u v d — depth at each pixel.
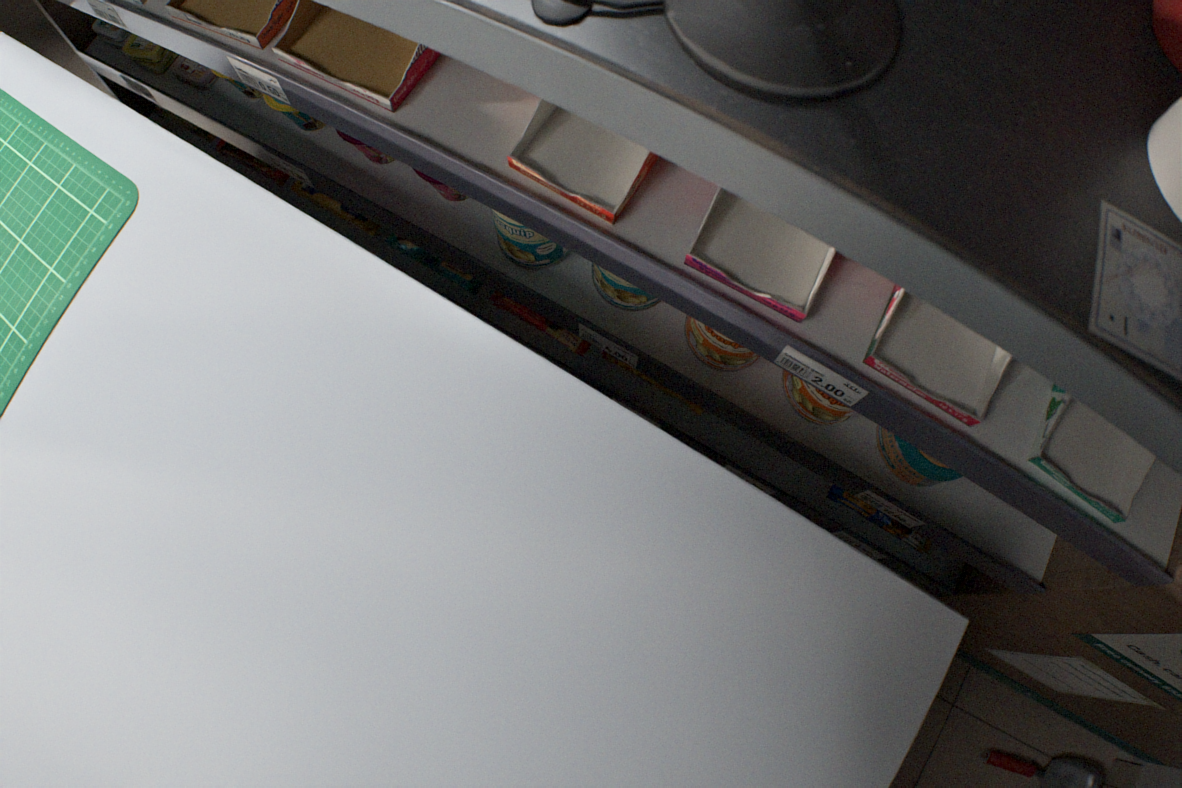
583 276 0.603
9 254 0.421
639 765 0.339
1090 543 0.390
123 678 0.348
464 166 0.438
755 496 0.376
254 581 0.364
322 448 0.384
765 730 0.343
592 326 0.578
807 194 0.274
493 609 0.361
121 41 0.673
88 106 0.456
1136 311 0.244
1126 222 0.256
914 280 0.281
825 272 0.406
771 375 0.578
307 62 0.477
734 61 0.266
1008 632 0.684
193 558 0.368
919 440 0.417
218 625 0.358
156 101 0.690
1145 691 0.580
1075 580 0.479
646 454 0.382
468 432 0.386
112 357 0.400
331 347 0.400
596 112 0.305
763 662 0.352
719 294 0.425
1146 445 0.268
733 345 0.520
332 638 0.357
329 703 0.347
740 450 0.724
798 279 0.427
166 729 0.341
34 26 1.459
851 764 0.337
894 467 0.545
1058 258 0.252
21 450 0.384
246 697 0.347
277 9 0.474
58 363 0.400
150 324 0.406
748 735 0.342
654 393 0.741
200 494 0.377
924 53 0.279
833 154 0.263
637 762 0.340
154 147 0.442
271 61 0.480
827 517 0.693
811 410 0.544
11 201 0.433
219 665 0.352
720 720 0.345
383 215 0.618
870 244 0.278
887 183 0.260
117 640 0.354
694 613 0.360
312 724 0.344
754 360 0.573
